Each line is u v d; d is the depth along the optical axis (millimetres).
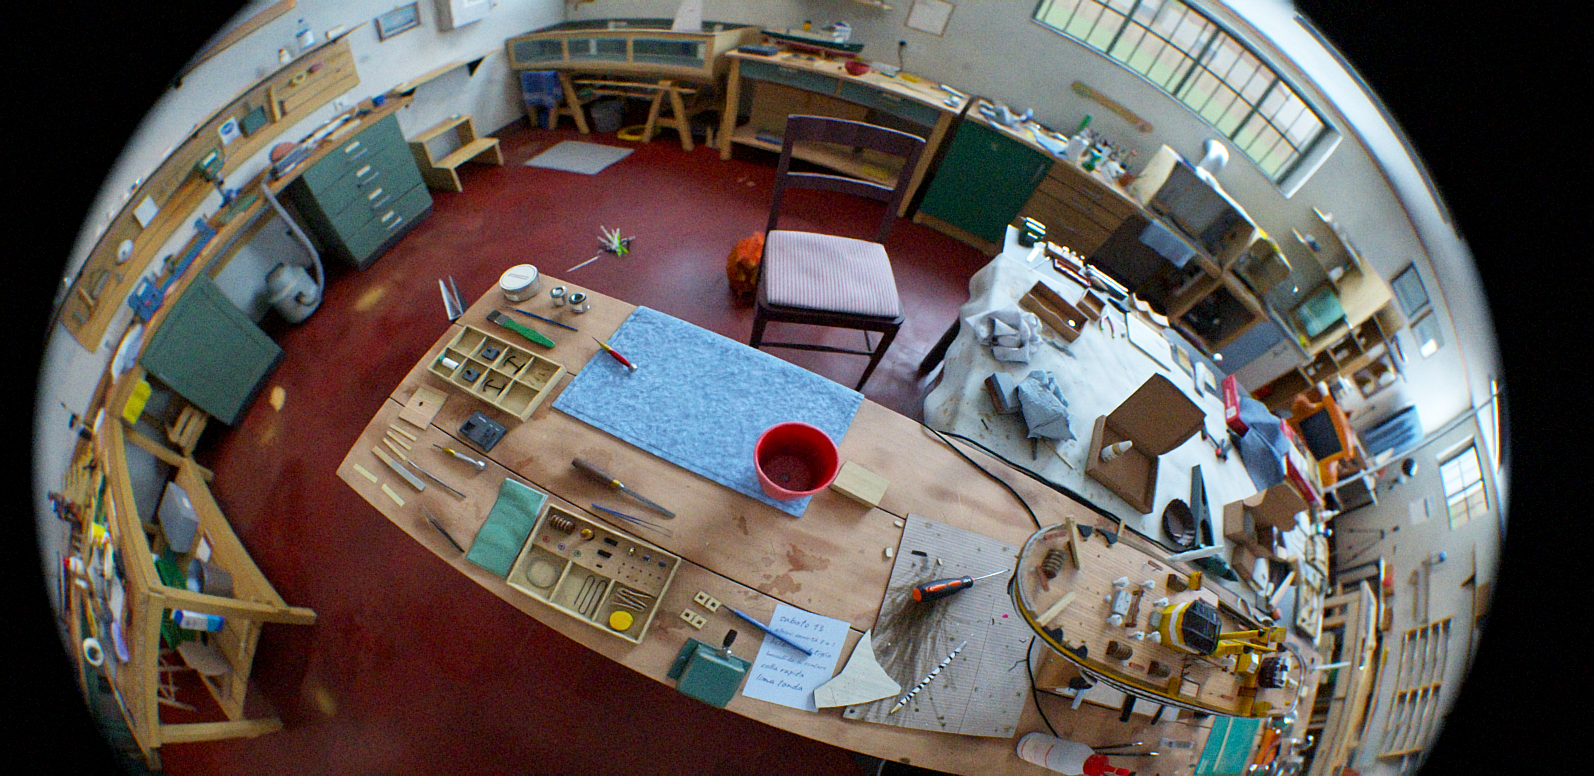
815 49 1479
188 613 516
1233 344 1676
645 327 723
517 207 1871
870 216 2125
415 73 1149
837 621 587
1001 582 634
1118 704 535
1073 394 839
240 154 538
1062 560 396
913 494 675
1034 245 1055
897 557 629
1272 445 886
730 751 1126
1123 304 1034
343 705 917
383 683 1001
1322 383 1465
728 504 632
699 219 1939
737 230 1933
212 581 654
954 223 2037
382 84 1026
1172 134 1176
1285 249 1206
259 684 808
